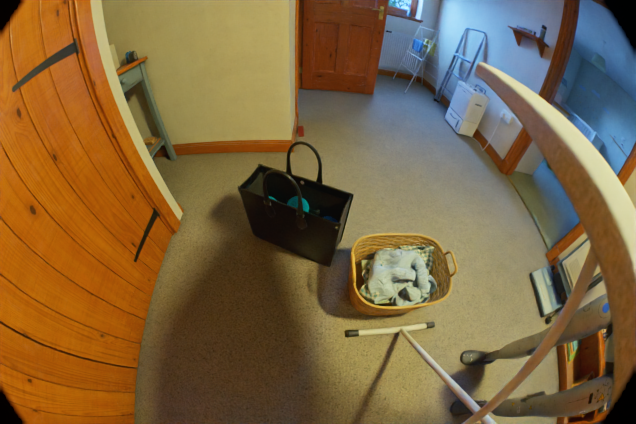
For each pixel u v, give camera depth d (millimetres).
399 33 2278
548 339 132
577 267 539
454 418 487
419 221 1130
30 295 182
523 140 1198
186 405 523
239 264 942
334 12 1527
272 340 744
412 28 2234
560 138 83
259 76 1052
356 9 1480
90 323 396
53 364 174
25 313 144
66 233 359
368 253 921
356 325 792
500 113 1379
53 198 306
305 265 956
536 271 838
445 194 1276
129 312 615
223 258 955
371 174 1352
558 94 834
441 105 2319
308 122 1737
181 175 1303
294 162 1395
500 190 1351
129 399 433
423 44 2013
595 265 89
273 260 965
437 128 1861
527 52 857
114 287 556
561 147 82
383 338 755
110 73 433
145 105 1100
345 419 548
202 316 777
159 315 748
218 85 1074
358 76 2071
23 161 179
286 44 911
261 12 761
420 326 756
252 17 779
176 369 614
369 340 752
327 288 892
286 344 737
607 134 1189
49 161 277
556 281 716
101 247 513
